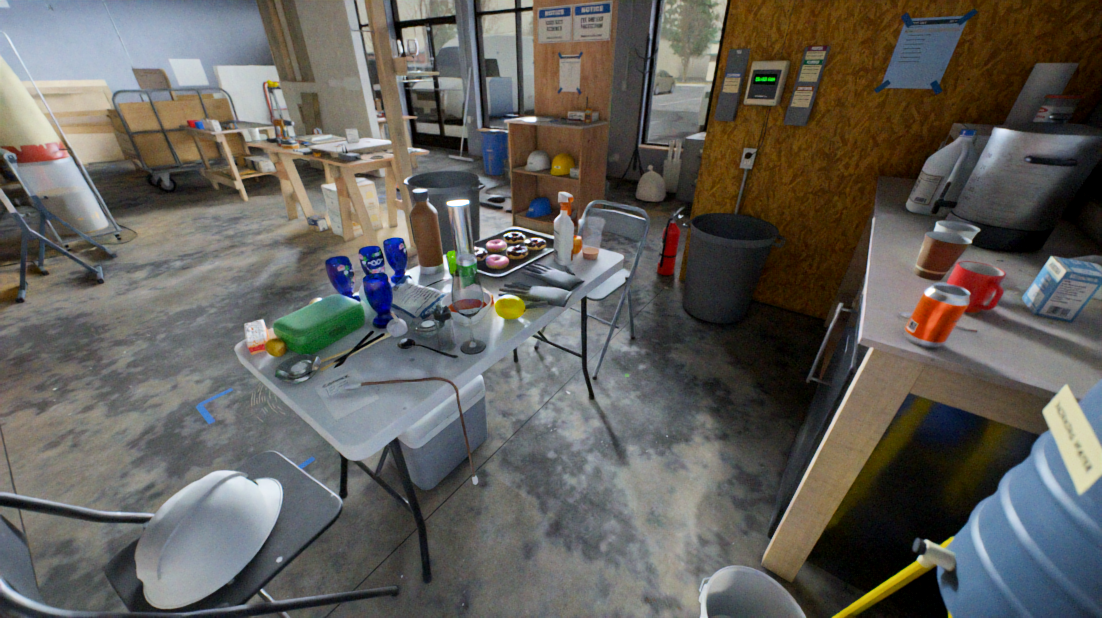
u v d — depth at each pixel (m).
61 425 1.838
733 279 2.360
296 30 5.762
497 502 1.504
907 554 1.078
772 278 2.656
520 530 1.412
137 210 4.653
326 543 1.376
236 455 1.691
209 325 2.553
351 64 5.320
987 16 1.704
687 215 4.421
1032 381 0.724
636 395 1.993
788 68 2.142
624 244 3.701
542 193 4.245
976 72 1.784
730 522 1.434
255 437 1.774
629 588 1.253
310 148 3.444
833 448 1.002
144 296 2.883
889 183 1.959
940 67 1.840
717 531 1.407
